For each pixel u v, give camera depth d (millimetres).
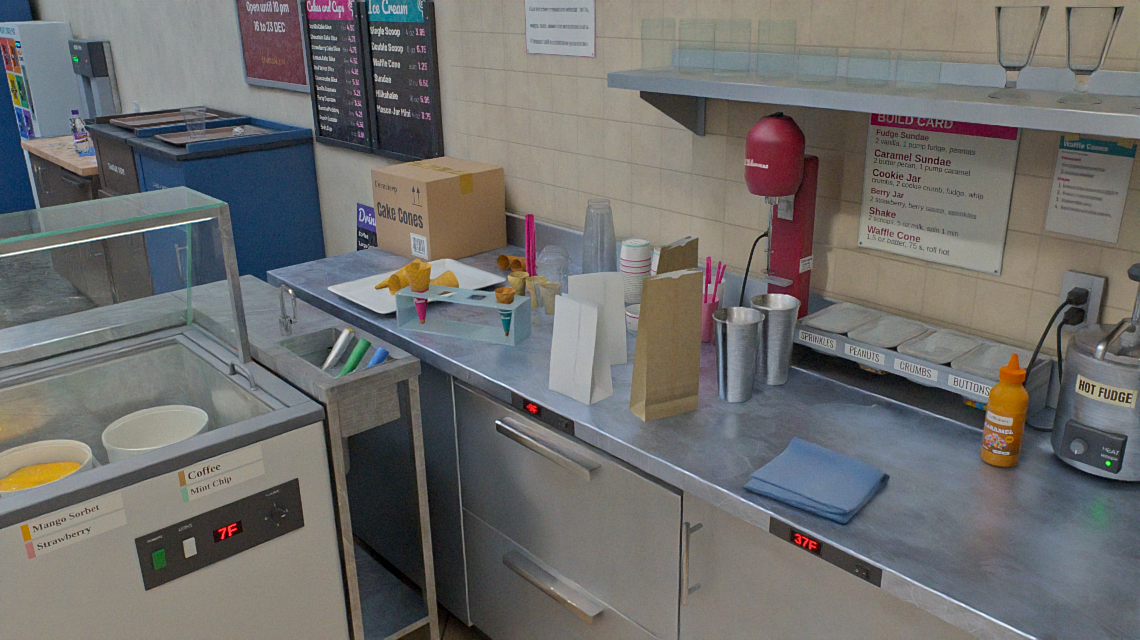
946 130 1867
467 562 2358
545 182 2865
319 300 2585
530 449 2016
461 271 2751
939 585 1307
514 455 2071
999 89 1731
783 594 1550
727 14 2204
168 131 4119
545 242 2898
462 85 3066
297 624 2093
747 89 1919
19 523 1645
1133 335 1524
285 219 3978
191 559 1877
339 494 2094
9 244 1838
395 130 3420
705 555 1673
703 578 1692
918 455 1659
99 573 1762
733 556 1619
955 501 1512
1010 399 1566
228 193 3787
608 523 1869
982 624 1250
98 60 5674
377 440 2581
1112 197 1670
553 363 1942
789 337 1915
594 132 2646
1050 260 1780
